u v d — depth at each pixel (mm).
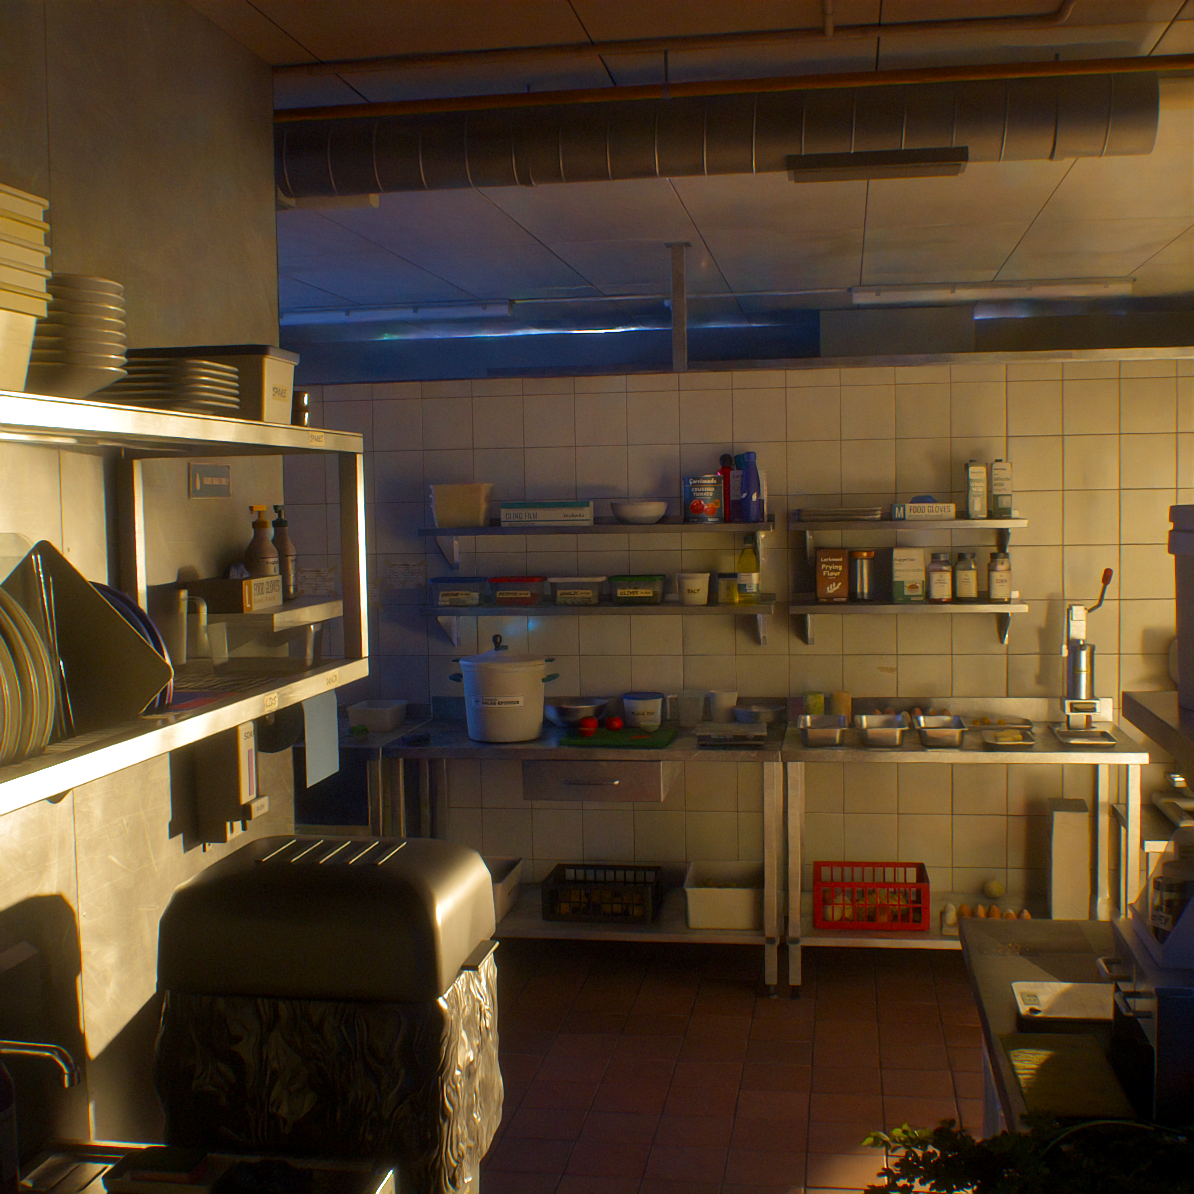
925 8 3025
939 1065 4581
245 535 3178
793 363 7702
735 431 5788
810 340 8664
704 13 3042
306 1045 2256
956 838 5751
